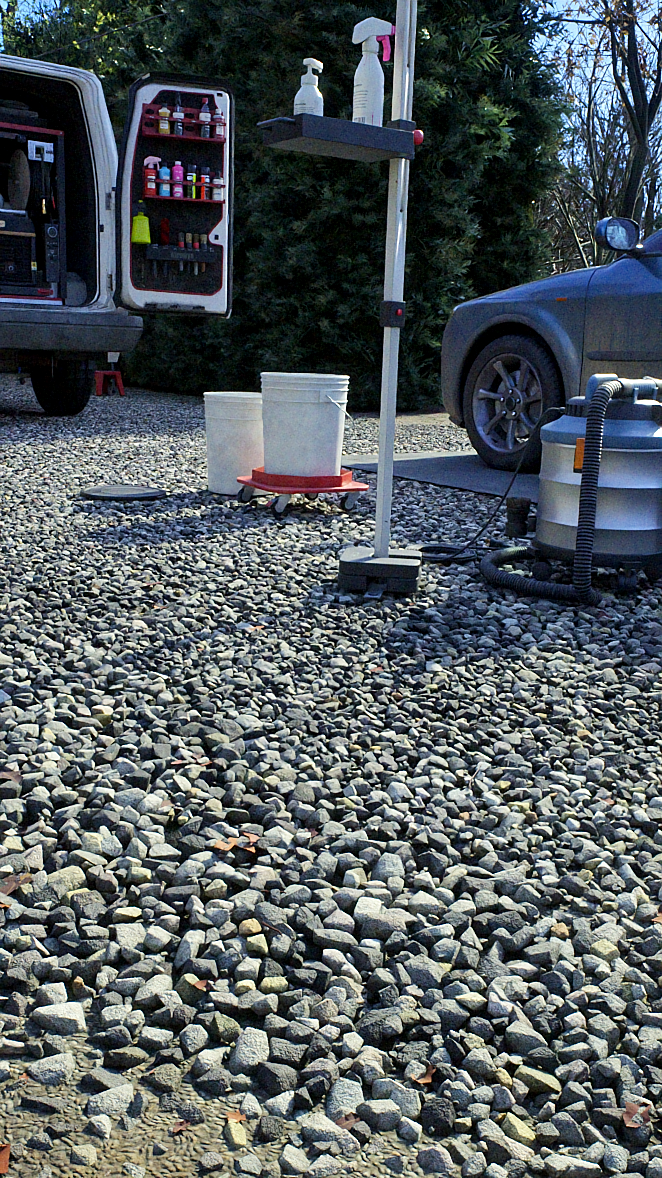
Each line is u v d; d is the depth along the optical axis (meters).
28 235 6.685
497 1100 0.848
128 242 6.554
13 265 6.709
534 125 10.365
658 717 1.764
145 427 6.998
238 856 1.246
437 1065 0.874
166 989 0.976
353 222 9.014
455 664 2.021
